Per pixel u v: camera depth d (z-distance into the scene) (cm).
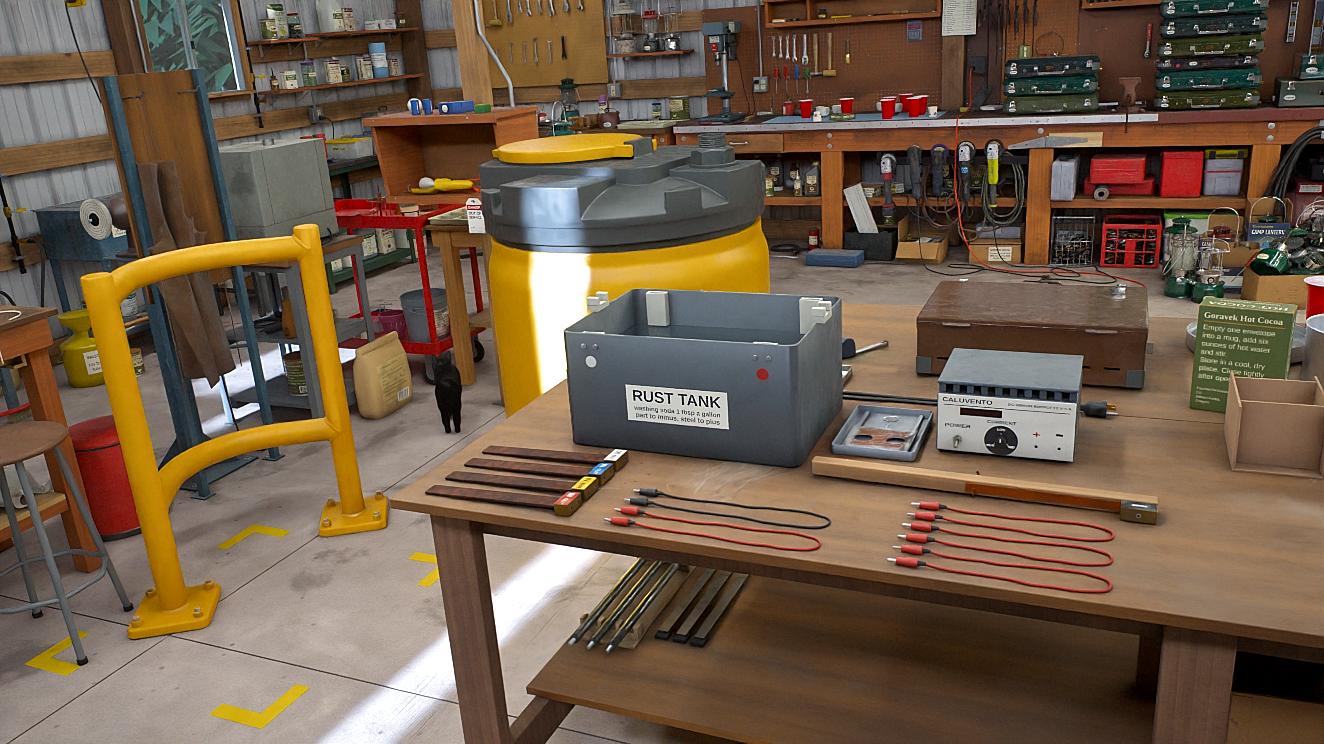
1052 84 623.6
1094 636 229.5
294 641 298.9
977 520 160.4
